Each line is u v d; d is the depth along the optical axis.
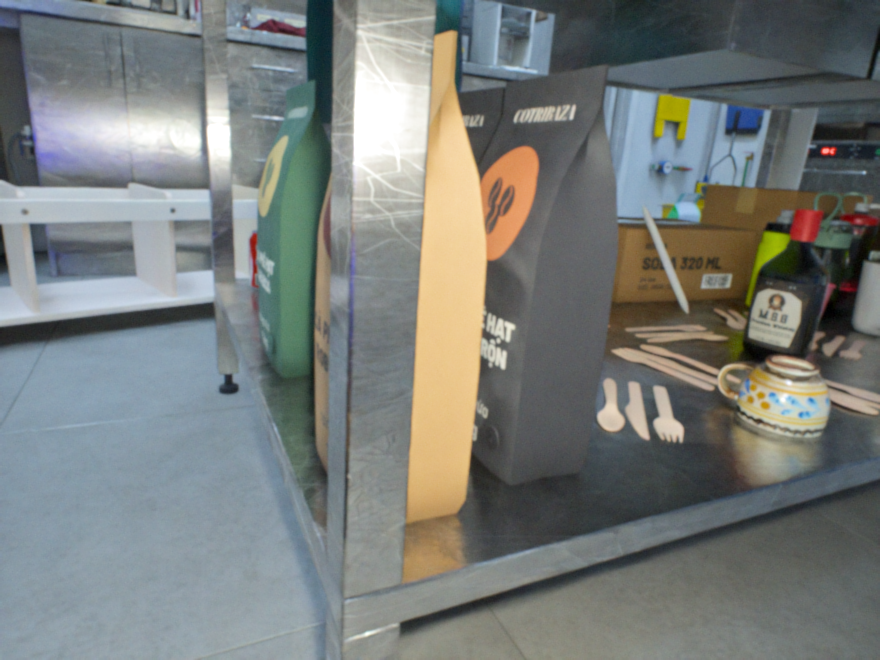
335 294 0.314
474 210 0.367
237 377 1.287
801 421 0.606
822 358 0.898
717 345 0.929
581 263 0.443
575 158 0.410
